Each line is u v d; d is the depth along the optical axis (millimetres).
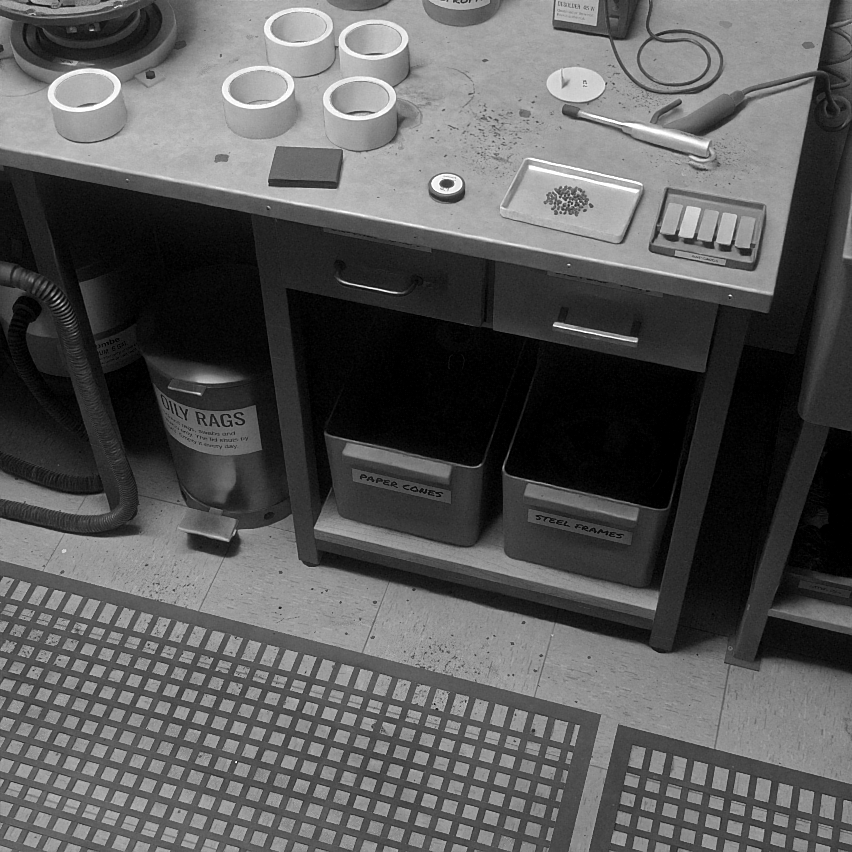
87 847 2145
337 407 2278
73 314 2117
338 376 2800
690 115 1837
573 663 2355
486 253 1737
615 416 2388
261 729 2279
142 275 2571
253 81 1888
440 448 2386
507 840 2148
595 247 1709
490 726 2275
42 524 2544
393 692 2319
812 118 2288
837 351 1761
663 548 2351
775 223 1735
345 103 1875
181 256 2989
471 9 2007
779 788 2201
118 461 2366
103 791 2209
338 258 1865
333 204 1768
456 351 2452
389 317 2487
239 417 2305
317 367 2817
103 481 2483
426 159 1826
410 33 2019
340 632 2400
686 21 2032
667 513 2133
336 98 1855
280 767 2230
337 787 2207
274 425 2362
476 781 2211
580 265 1706
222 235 2762
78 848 2147
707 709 2294
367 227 1764
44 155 1842
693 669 2345
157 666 2360
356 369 2344
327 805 2187
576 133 1859
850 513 2325
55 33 1917
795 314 2610
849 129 2106
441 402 2451
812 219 2438
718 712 2291
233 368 2240
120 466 2376
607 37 2007
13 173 1951
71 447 2683
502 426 2313
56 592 2461
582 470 2377
